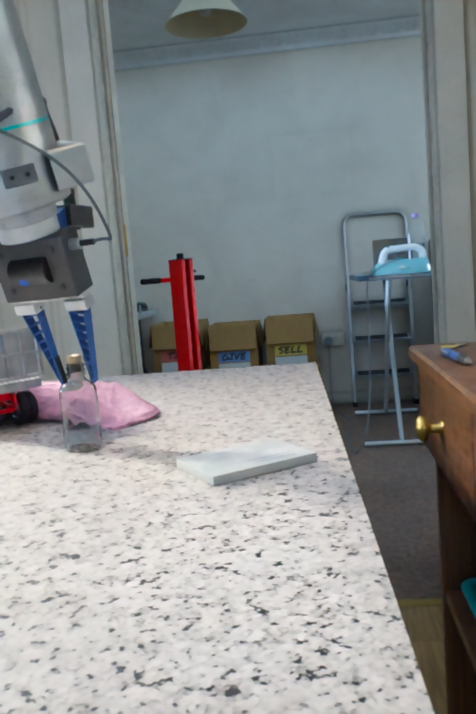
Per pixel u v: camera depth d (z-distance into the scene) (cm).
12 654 33.2
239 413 86.5
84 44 173.8
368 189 455.5
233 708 27.7
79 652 32.9
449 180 168.4
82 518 51.9
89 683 30.3
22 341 86.1
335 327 469.2
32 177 61.3
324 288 466.7
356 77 447.5
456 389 72.8
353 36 443.0
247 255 469.6
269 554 42.6
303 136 455.8
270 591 37.6
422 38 173.0
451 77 165.4
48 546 46.8
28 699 29.4
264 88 454.6
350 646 31.6
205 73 457.5
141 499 55.4
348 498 51.7
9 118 59.0
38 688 30.2
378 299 463.8
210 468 59.4
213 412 88.5
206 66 456.9
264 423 79.6
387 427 395.9
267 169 461.0
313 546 43.3
